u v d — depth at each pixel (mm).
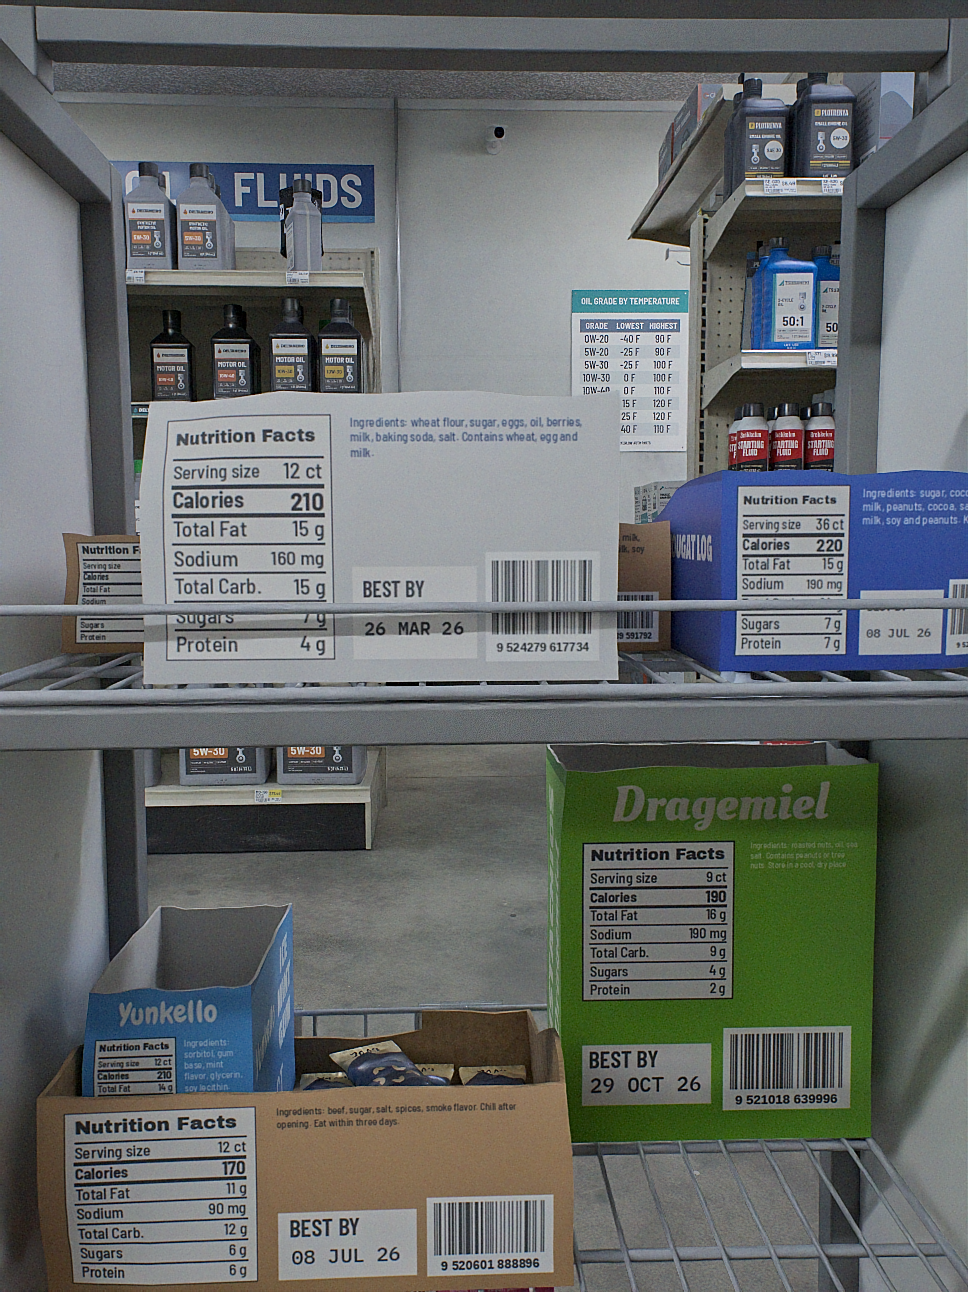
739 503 470
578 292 5344
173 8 426
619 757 729
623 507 5456
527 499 444
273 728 435
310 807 2743
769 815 651
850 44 567
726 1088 666
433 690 442
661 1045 662
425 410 439
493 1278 539
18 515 567
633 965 656
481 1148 533
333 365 2687
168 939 719
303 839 2750
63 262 642
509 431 441
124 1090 566
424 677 449
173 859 2700
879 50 568
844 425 710
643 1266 1205
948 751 613
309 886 2485
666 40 563
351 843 2756
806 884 656
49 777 608
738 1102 667
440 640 448
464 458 441
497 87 5099
